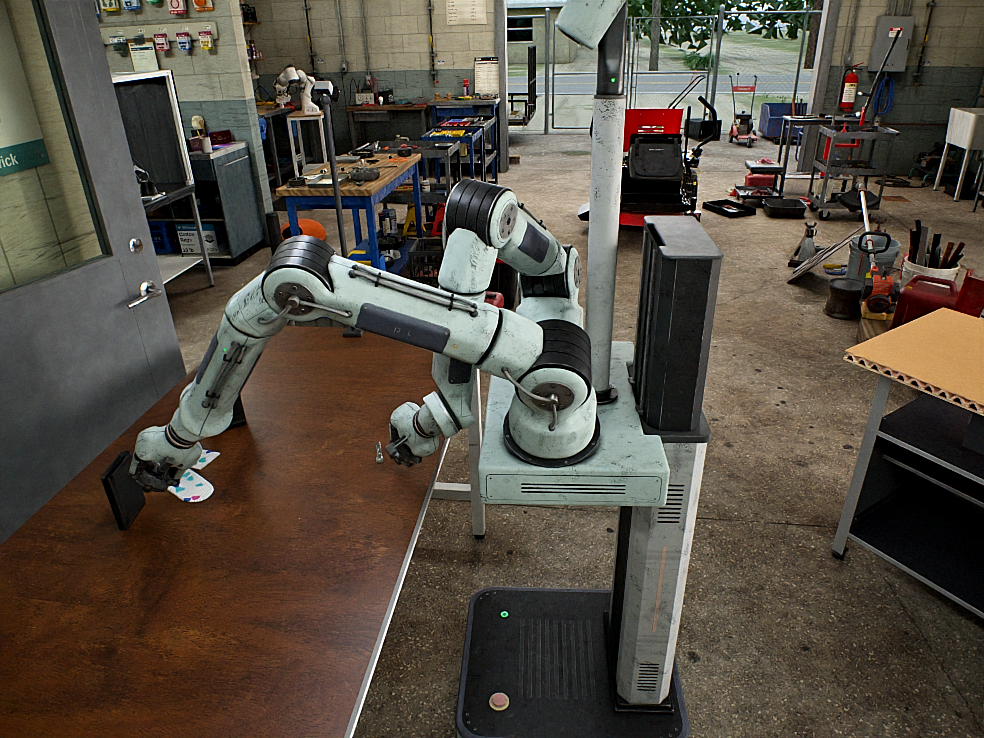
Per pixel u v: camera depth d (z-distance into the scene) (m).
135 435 1.647
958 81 7.345
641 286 1.286
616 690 1.591
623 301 4.534
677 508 1.285
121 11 5.130
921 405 2.202
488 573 2.331
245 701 0.982
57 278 1.775
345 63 8.202
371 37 8.064
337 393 1.811
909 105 7.535
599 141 1.099
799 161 8.125
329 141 1.880
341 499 1.405
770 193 6.651
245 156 5.367
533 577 2.308
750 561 2.344
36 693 0.996
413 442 1.307
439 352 0.998
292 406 1.755
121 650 1.067
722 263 5.183
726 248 5.517
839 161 6.315
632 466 1.122
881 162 7.859
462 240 1.061
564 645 1.733
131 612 1.139
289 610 1.138
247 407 1.756
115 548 1.284
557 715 1.557
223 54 5.175
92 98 1.780
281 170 8.017
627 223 5.833
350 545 1.279
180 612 1.138
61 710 0.970
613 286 1.220
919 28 7.171
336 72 8.312
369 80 8.122
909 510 2.358
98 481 1.479
